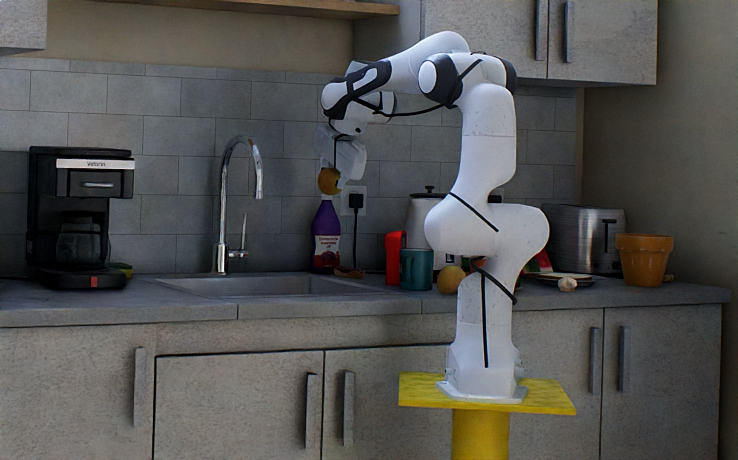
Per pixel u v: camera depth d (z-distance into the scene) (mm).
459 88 2781
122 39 3361
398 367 3002
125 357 2731
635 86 3775
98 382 2706
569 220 3598
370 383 2971
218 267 3377
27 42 2913
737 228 3422
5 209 3222
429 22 3346
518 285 3196
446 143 3751
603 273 3557
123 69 3352
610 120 3862
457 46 2896
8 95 3229
